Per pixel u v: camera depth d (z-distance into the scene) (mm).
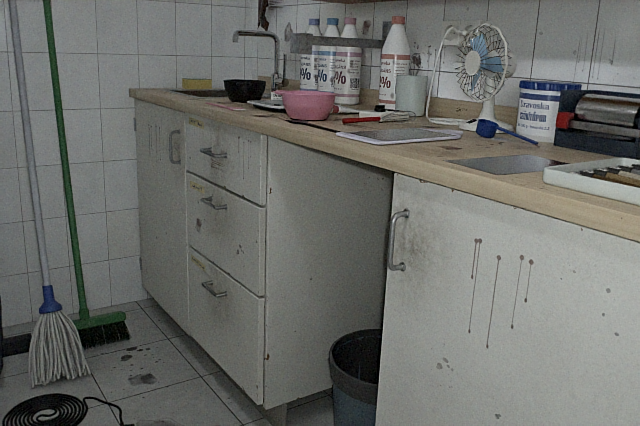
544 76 1354
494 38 1457
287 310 1551
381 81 1661
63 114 2126
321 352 1655
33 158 1882
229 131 1532
